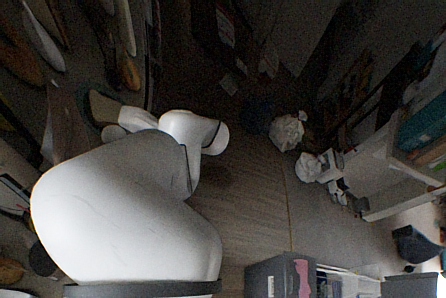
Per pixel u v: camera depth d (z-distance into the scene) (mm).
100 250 103
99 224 98
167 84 1703
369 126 2479
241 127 2067
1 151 399
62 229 94
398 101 2076
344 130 2522
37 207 91
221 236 1873
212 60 1953
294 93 2585
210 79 1931
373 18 2377
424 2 2372
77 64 620
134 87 676
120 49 683
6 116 428
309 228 2378
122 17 649
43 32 558
